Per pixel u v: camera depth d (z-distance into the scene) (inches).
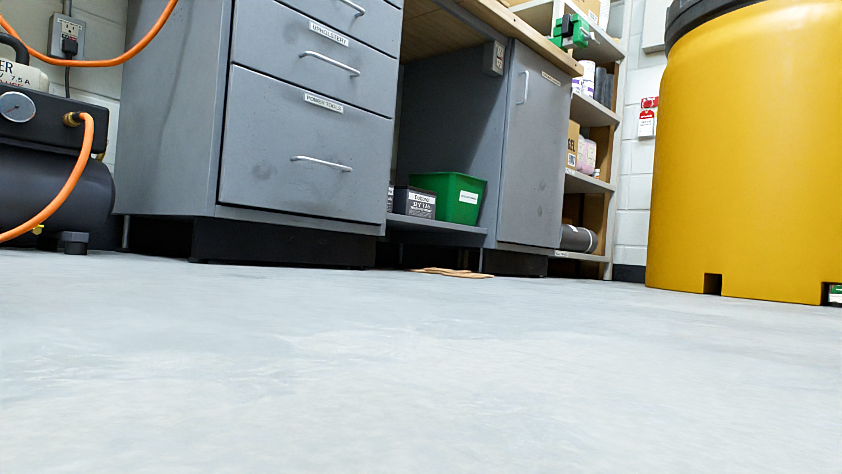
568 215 122.24
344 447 5.62
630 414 7.87
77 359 8.60
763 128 67.62
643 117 116.63
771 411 8.87
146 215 52.67
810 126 64.87
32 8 51.66
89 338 10.32
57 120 41.36
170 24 49.08
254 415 6.44
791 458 6.57
